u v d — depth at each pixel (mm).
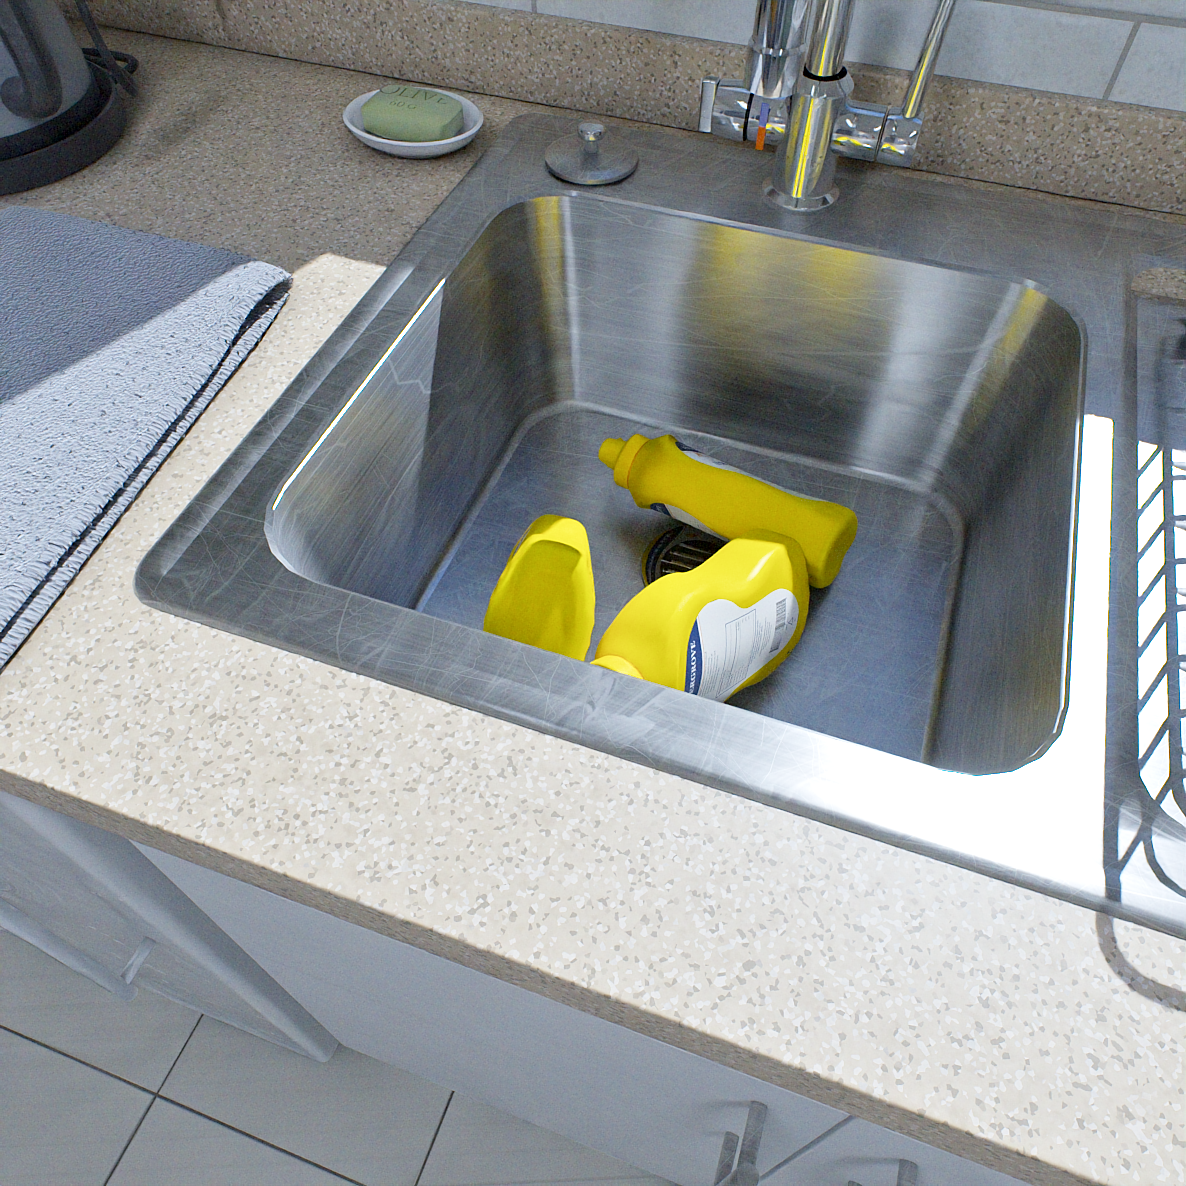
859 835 363
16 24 546
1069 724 391
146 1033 1144
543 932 340
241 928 660
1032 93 611
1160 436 506
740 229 622
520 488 721
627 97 696
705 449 748
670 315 688
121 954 901
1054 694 410
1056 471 515
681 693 399
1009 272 587
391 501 584
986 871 353
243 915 618
